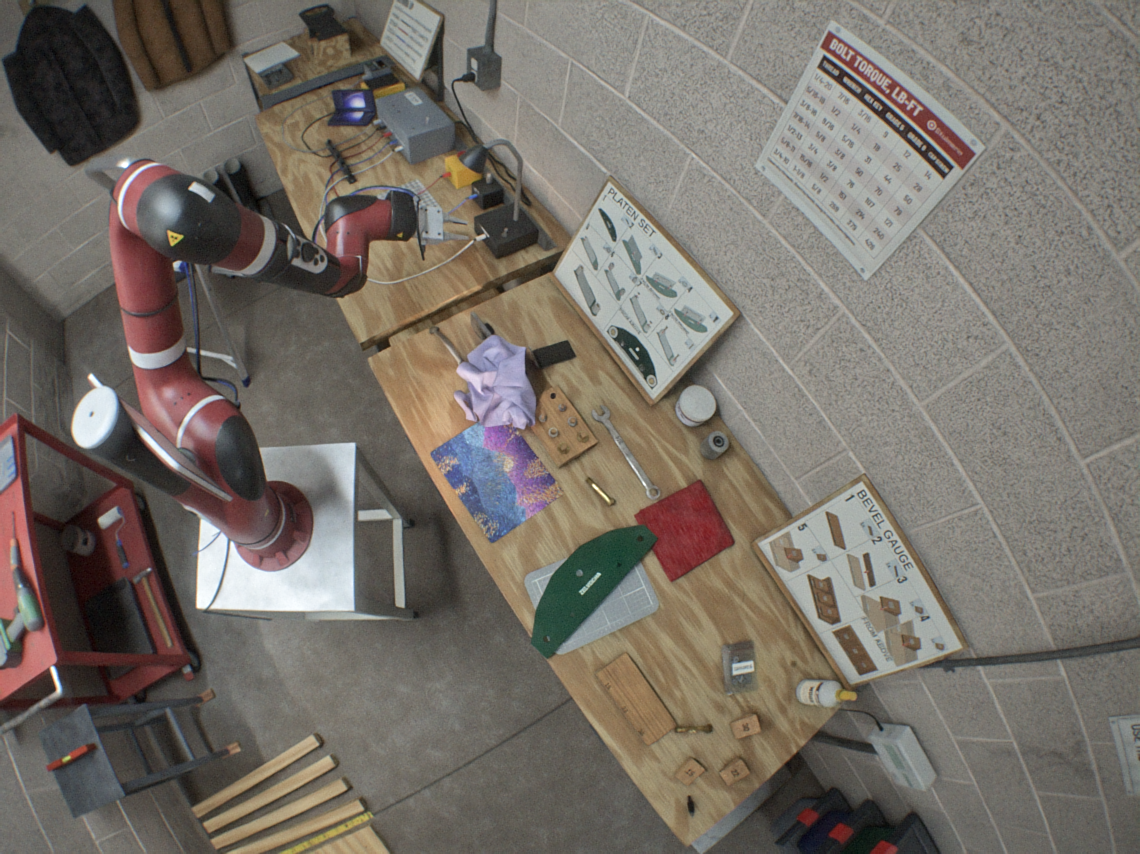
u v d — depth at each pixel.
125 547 1.493
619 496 1.060
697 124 0.767
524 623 0.937
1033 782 0.614
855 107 0.508
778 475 1.090
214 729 1.428
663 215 0.987
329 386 2.024
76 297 1.934
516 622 1.774
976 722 0.760
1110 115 0.226
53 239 1.577
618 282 1.108
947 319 0.561
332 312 2.164
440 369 1.119
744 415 1.100
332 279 0.760
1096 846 0.420
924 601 0.774
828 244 0.685
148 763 1.132
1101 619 0.443
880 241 0.596
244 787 1.331
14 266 1.470
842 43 0.460
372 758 1.505
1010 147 0.359
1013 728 0.659
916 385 0.661
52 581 1.254
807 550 0.953
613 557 0.991
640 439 1.117
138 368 0.639
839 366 0.790
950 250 0.507
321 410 1.979
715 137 0.752
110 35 1.063
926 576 0.763
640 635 0.955
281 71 1.523
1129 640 0.386
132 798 1.039
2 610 0.766
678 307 1.015
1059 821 0.536
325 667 1.607
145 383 0.658
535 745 1.607
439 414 1.078
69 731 0.785
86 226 1.692
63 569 1.358
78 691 1.106
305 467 1.054
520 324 1.191
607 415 1.121
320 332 2.117
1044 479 0.502
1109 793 0.411
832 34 0.462
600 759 1.611
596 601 0.955
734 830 1.532
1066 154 0.300
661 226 0.978
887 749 0.981
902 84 0.430
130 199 0.432
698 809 0.824
